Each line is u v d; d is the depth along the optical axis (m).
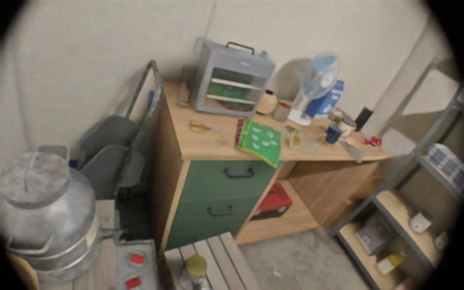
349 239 1.633
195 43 0.998
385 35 1.339
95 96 0.993
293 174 1.978
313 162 1.779
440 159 1.105
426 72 1.437
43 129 0.994
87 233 0.473
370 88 1.645
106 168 0.846
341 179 1.538
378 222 1.520
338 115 1.382
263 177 0.934
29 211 0.366
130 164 0.877
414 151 1.225
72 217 0.423
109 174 0.871
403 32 1.373
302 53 1.229
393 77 1.659
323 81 1.036
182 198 0.837
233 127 0.901
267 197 1.498
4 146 0.738
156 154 1.216
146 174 1.431
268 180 0.964
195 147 0.709
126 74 0.981
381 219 1.519
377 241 1.494
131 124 0.999
